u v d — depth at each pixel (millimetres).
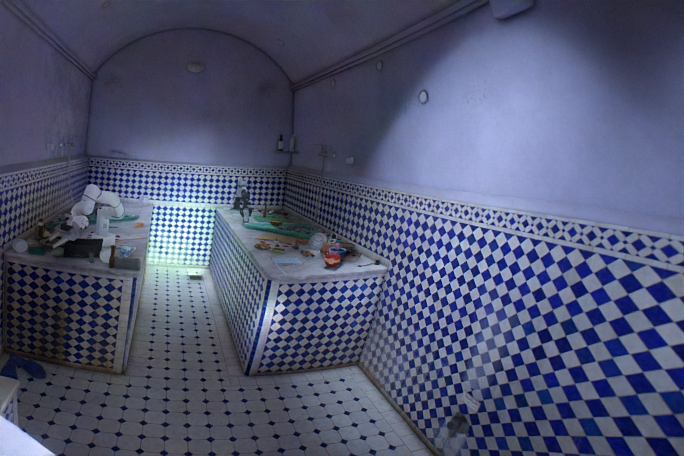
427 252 1193
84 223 1750
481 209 921
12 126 1989
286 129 3680
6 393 880
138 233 2456
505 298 619
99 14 2917
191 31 4036
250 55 3892
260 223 2787
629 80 343
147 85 3984
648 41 284
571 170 525
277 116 3722
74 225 1711
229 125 3778
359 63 2280
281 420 1016
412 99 1616
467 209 1009
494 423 377
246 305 1861
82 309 1649
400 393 892
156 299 2663
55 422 1062
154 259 3574
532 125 739
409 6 1559
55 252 1790
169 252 3569
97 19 2980
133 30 3748
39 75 2382
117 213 1989
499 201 839
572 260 416
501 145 901
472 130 1099
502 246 738
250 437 927
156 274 3278
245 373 1489
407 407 791
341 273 1522
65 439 945
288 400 1173
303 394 1200
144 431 1032
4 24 1798
